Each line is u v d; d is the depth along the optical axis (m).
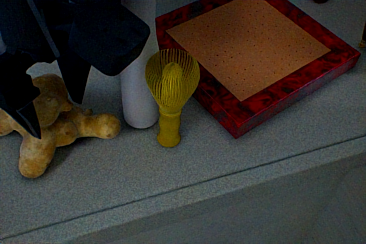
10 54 0.366
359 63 0.606
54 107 0.433
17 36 0.357
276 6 0.626
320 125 0.536
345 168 0.534
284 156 0.506
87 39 0.324
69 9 0.347
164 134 0.490
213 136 0.517
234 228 0.614
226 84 0.532
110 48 0.322
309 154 0.509
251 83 0.536
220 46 0.573
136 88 0.463
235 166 0.493
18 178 0.468
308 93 0.555
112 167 0.483
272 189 0.507
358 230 0.609
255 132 0.524
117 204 0.458
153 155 0.496
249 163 0.496
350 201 0.611
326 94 0.567
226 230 0.610
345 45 0.581
